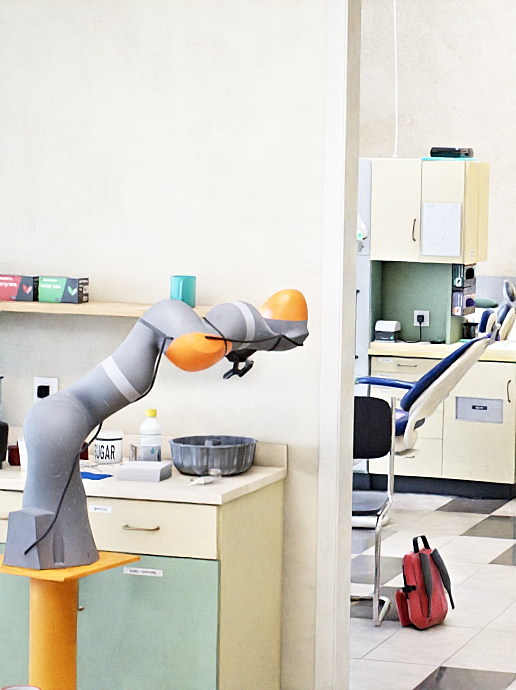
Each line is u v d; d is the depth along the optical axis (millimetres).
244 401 6188
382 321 11069
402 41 14028
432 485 11039
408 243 10898
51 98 6297
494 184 13916
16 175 6342
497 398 10816
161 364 6252
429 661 7423
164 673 5739
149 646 5746
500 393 10810
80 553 5405
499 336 11222
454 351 9976
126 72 6228
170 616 5724
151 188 6228
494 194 13920
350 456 6218
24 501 5421
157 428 6120
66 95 6284
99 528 5765
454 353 9970
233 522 5774
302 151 6095
